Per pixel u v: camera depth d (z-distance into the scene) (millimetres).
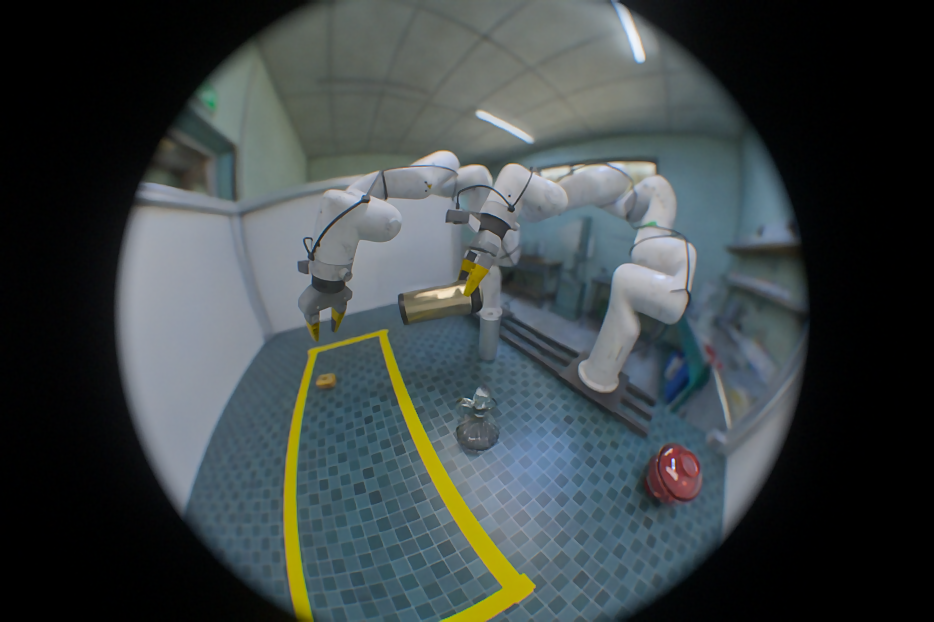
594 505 139
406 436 299
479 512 170
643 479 139
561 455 243
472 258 388
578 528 114
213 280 251
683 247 167
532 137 2014
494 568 85
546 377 441
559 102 1031
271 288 563
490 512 169
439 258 1009
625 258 1925
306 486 156
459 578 74
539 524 138
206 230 188
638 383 1237
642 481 137
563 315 2675
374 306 910
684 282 160
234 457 121
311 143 1422
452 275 1102
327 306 264
